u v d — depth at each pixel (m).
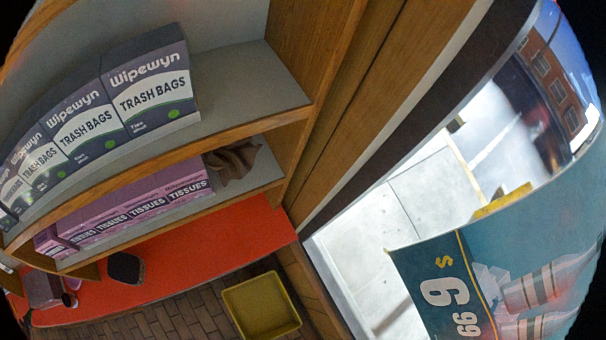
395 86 0.288
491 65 0.182
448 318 0.400
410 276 0.501
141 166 0.282
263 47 0.420
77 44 0.199
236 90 0.362
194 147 0.316
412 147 0.357
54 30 0.133
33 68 0.141
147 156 0.290
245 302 1.507
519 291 0.218
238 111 0.346
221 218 0.846
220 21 0.348
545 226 0.173
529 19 0.097
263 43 0.426
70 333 0.913
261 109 0.355
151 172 0.307
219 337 1.359
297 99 0.376
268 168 0.629
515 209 0.225
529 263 0.202
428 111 0.302
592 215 0.068
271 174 0.624
